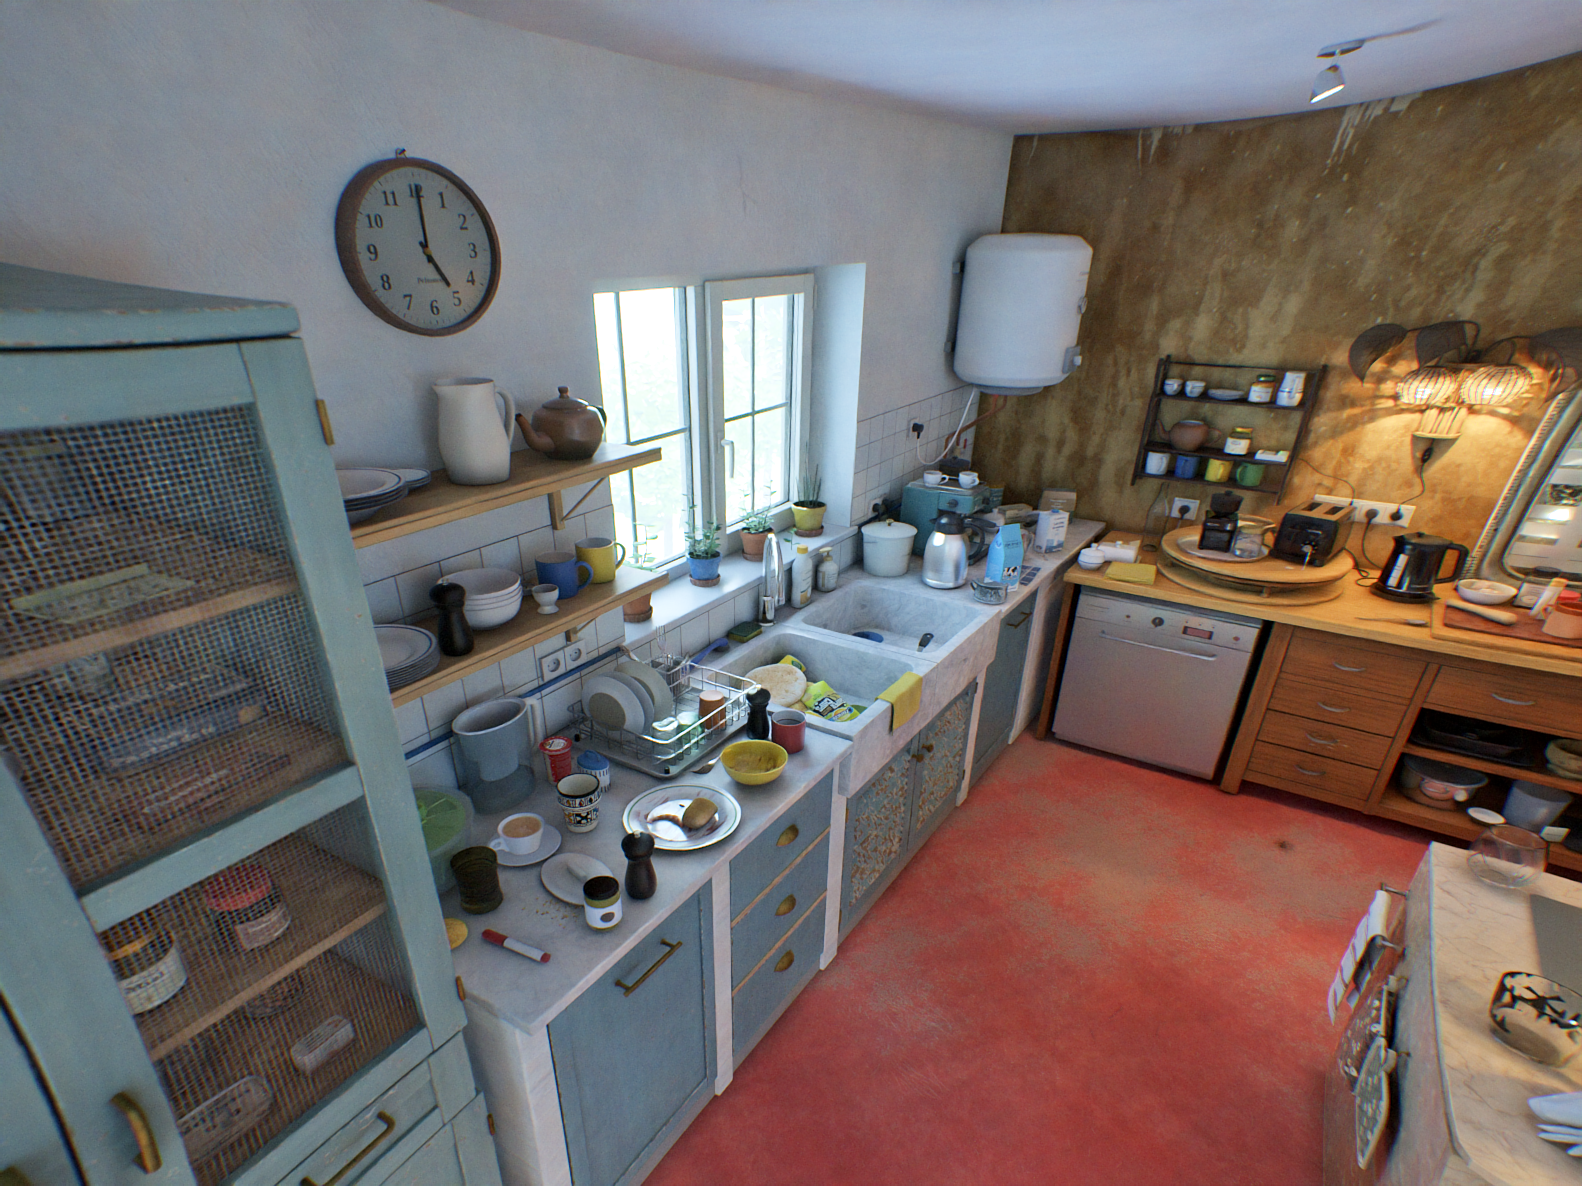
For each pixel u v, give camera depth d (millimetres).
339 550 968
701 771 2094
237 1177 1123
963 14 1473
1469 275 2974
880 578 3251
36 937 845
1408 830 3279
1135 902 2912
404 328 1563
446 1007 1325
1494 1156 1370
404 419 1647
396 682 1512
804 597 2978
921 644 2957
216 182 1305
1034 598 3398
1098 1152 2141
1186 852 3145
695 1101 2143
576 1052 1654
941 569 3109
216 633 1213
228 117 1302
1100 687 3537
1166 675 3378
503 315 1760
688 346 2554
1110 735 3604
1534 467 3021
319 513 937
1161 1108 2247
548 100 1709
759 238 2350
